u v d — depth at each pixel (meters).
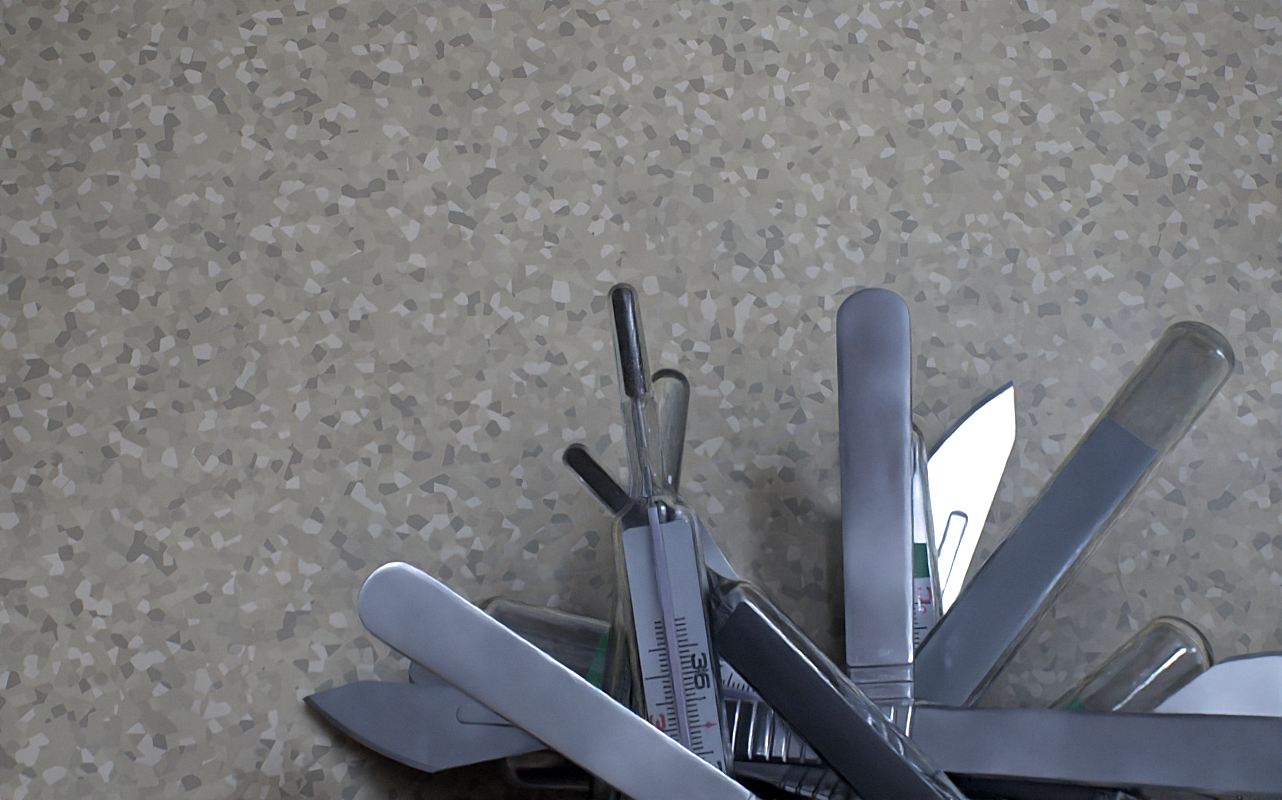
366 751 0.518
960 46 0.579
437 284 0.550
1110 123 0.577
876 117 0.572
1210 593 0.545
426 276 0.550
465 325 0.548
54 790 0.510
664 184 0.562
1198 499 0.551
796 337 0.554
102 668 0.518
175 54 0.561
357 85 0.563
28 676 0.516
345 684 0.522
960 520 0.542
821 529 0.541
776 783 0.496
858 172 0.567
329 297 0.547
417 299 0.549
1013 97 0.577
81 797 0.510
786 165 0.566
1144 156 0.575
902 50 0.578
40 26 0.560
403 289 0.549
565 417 0.544
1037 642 0.538
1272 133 0.580
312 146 0.557
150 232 0.548
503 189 0.558
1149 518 0.549
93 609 0.521
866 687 0.495
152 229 0.548
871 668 0.496
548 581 0.532
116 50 0.560
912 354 0.555
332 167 0.556
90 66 0.558
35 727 0.513
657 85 0.569
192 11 0.564
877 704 0.491
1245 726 0.474
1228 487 0.553
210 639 0.522
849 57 0.576
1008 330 0.559
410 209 0.555
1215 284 0.567
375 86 0.563
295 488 0.533
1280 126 0.581
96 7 0.563
